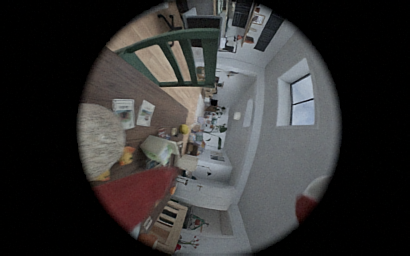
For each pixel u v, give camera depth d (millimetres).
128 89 157
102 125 53
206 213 2877
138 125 224
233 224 1284
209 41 256
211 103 6311
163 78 1141
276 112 1436
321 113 522
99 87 82
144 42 217
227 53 1883
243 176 2015
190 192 1837
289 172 856
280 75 1299
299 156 769
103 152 51
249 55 1738
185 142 3237
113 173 131
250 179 1866
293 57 870
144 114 242
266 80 1902
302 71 886
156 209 339
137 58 309
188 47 286
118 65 105
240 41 1390
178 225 396
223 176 3275
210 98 5566
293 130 968
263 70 2005
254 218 1097
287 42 906
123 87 140
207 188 1796
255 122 2014
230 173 3262
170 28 693
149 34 539
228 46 1416
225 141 6196
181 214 498
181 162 591
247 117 3185
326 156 404
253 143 2012
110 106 119
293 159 858
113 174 131
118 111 143
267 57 1574
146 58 682
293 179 746
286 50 998
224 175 3273
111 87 109
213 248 719
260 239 661
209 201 1843
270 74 1696
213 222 2422
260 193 1304
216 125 6886
